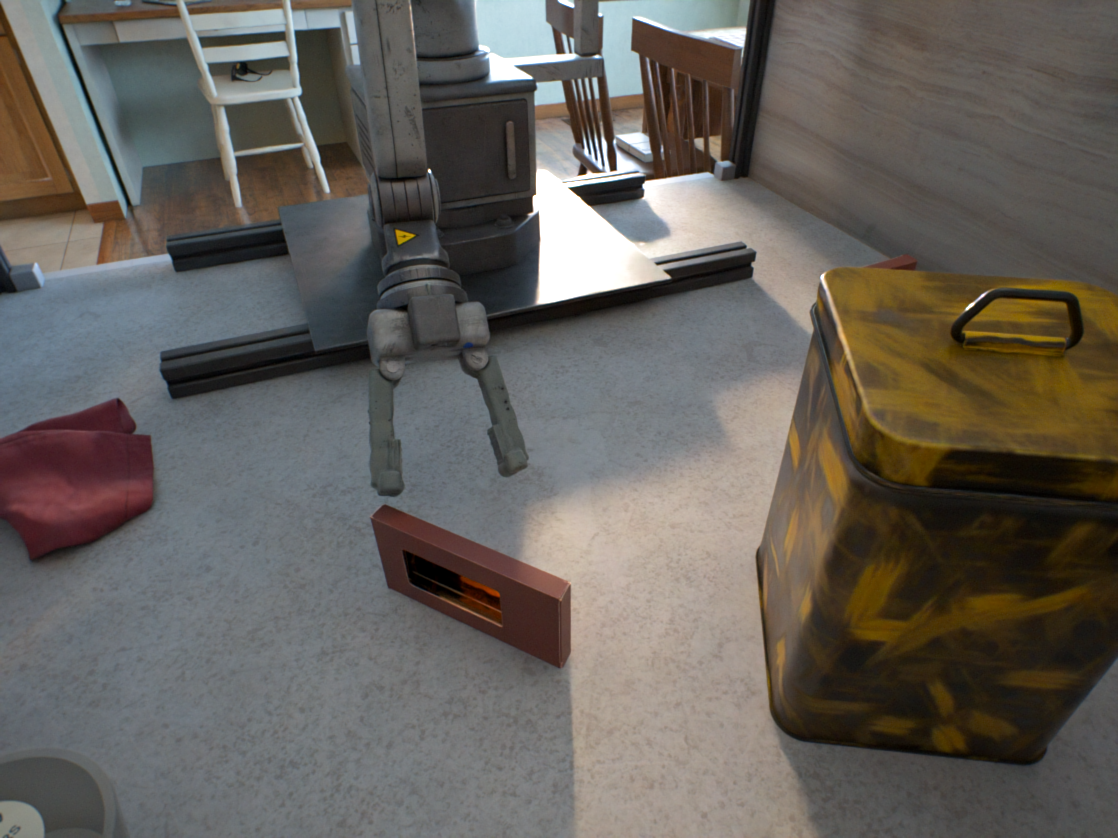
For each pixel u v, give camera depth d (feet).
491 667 1.708
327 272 2.994
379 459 1.683
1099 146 2.504
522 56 13.260
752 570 1.952
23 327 2.919
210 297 3.133
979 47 2.823
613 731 1.585
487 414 2.489
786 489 1.676
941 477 1.070
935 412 1.094
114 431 2.293
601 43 6.308
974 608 1.247
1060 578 1.178
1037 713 1.417
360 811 1.444
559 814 1.444
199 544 2.003
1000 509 1.100
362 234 3.302
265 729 1.578
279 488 2.185
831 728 1.534
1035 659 1.313
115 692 1.643
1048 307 1.364
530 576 1.583
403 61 1.612
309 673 1.689
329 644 1.752
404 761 1.526
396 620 1.811
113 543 2.002
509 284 2.925
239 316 3.005
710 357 2.792
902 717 1.478
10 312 3.015
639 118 14.172
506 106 2.777
